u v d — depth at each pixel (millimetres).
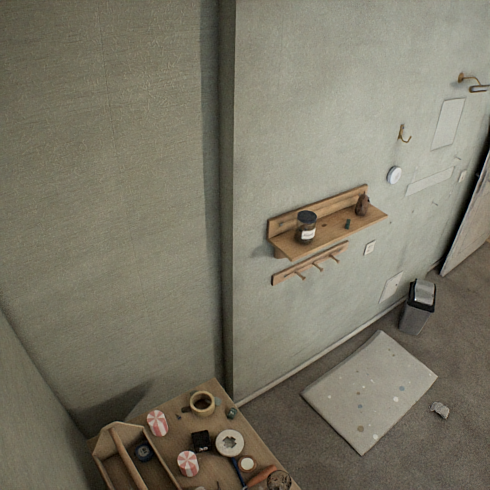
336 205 1701
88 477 1241
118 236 1251
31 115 868
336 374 2517
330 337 2574
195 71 1081
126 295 1415
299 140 1364
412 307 2663
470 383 2454
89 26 828
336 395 2389
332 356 2654
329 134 1440
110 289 1352
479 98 2044
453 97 1849
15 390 856
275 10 1001
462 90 1869
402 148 1810
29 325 1208
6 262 1039
